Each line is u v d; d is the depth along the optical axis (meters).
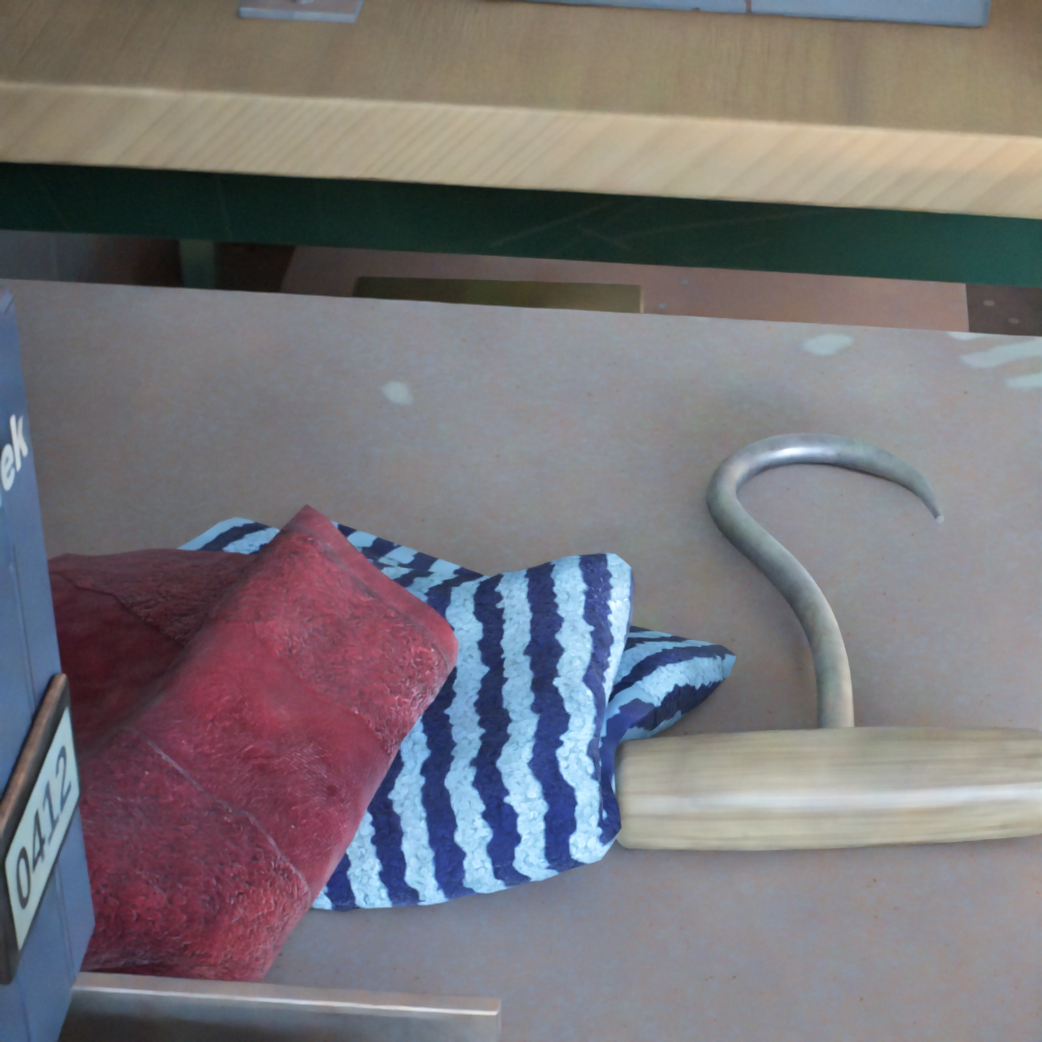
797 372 0.855
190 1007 0.412
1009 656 0.728
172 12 1.080
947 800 0.642
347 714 0.613
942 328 2.279
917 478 0.787
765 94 1.039
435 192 1.077
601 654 0.647
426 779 0.624
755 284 2.330
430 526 0.768
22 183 1.080
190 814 0.580
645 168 1.028
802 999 0.610
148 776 0.582
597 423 0.821
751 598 0.745
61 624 0.648
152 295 0.877
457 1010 0.410
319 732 0.607
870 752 0.642
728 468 0.784
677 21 1.097
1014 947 0.629
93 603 0.653
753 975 0.616
